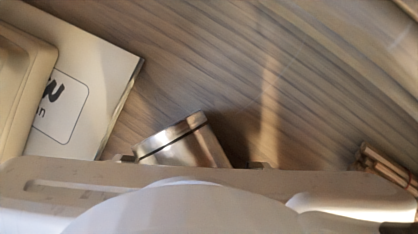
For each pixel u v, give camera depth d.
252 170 0.176
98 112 0.235
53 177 0.145
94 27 0.245
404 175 0.212
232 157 0.245
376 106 0.233
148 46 0.243
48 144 0.240
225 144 0.244
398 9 0.054
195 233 0.054
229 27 0.237
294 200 0.116
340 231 0.066
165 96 0.245
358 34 0.058
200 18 0.238
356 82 0.233
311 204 0.111
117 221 0.061
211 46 0.239
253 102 0.240
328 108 0.236
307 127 0.239
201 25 0.239
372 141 0.236
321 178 0.168
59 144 0.240
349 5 0.055
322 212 0.076
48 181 0.141
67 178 0.145
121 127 0.249
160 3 0.239
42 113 0.239
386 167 0.211
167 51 0.242
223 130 0.243
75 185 0.141
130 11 0.242
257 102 0.240
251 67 0.238
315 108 0.237
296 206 0.113
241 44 0.238
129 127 0.249
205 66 0.241
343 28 0.059
